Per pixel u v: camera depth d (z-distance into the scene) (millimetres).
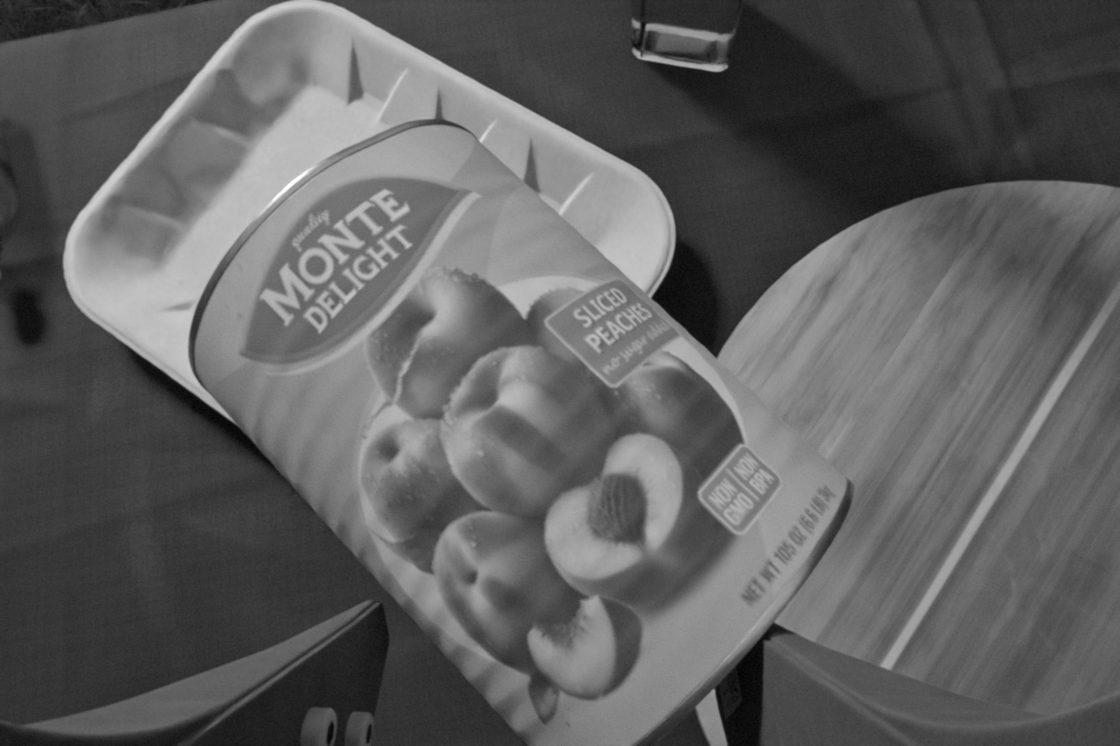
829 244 308
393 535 123
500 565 115
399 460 119
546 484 114
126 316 319
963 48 343
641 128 346
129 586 312
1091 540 273
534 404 117
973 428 286
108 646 307
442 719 290
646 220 312
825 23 352
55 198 360
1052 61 339
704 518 113
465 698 292
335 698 110
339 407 122
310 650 102
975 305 297
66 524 321
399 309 121
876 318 299
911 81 341
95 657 306
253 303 125
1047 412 285
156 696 80
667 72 352
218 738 74
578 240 142
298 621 303
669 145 342
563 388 118
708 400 126
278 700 89
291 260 124
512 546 114
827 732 87
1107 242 300
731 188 335
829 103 342
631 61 355
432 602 124
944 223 307
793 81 346
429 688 293
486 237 128
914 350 295
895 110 338
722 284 325
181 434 327
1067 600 269
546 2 367
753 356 299
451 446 117
